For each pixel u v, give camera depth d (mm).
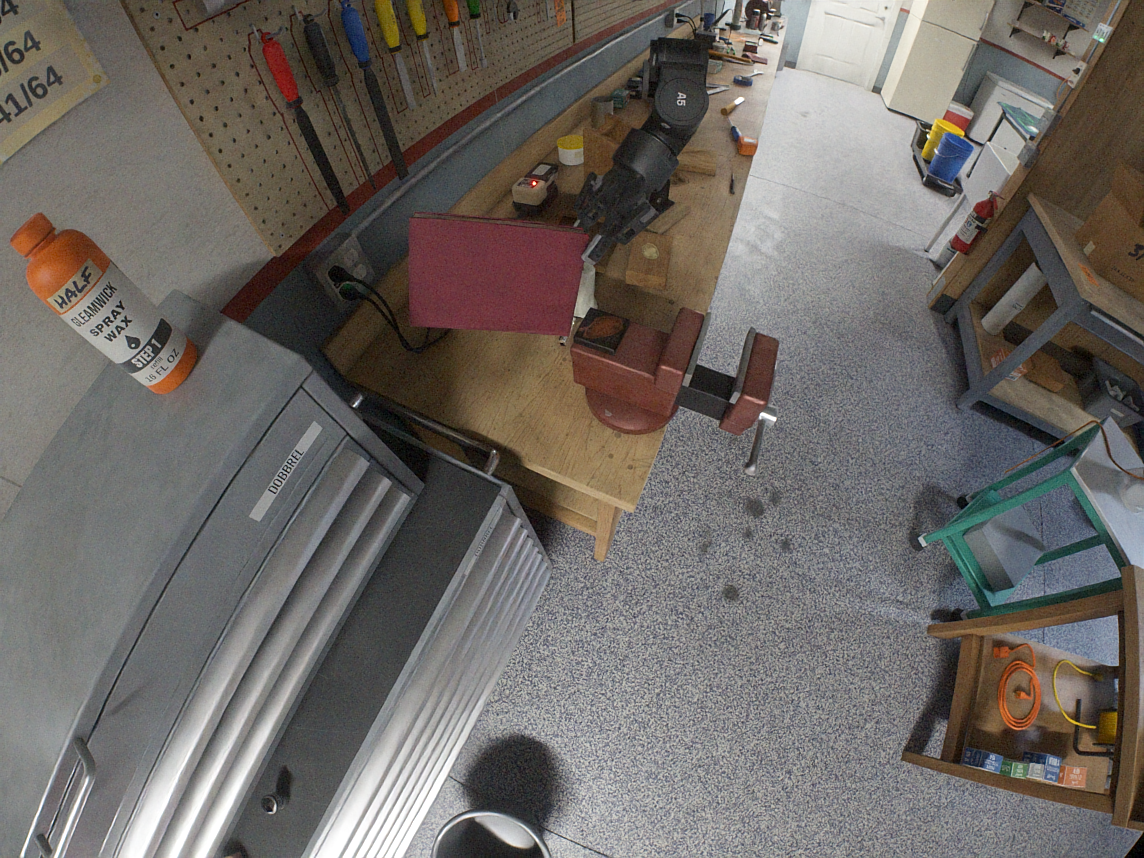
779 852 841
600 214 518
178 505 256
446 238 467
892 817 823
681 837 917
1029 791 451
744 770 1010
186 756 243
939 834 741
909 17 2982
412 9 533
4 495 267
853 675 1117
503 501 600
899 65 3294
